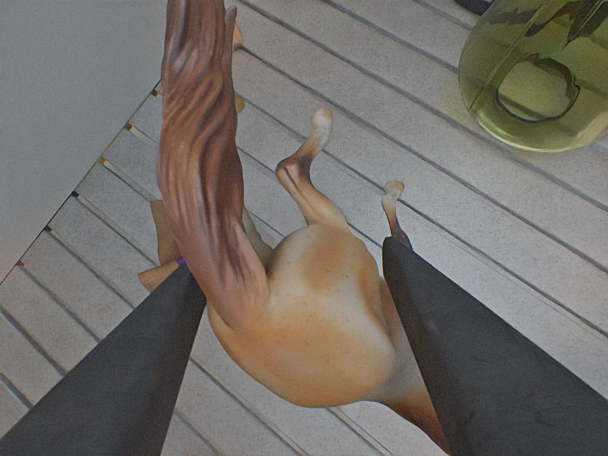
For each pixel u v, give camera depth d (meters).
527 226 0.465
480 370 0.073
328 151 0.507
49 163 0.497
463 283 0.453
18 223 0.511
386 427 0.438
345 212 0.489
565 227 0.447
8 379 0.530
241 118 0.534
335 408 0.460
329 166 0.503
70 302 0.524
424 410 0.153
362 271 0.127
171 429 0.473
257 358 0.111
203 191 0.096
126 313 0.509
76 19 0.421
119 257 0.525
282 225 0.498
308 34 0.542
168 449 0.469
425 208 0.475
